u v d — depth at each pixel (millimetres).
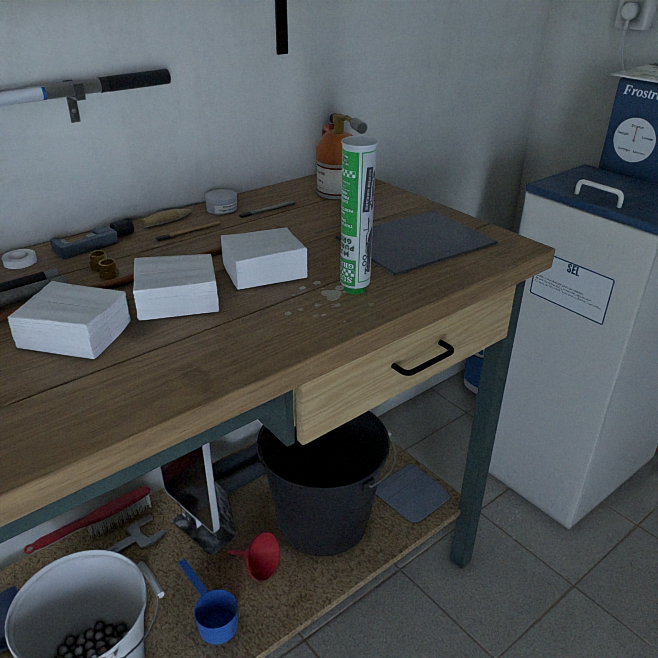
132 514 1505
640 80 1414
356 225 933
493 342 1197
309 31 1327
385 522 1490
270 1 1243
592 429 1535
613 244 1332
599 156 1815
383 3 1415
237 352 863
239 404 805
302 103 1392
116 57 1107
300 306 970
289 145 1417
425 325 992
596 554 1646
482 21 1634
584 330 1459
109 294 891
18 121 1052
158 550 1419
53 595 1162
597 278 1388
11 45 1000
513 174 2009
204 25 1181
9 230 1116
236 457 1635
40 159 1099
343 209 932
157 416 749
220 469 1604
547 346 1558
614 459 1698
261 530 1468
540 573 1596
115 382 805
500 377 1294
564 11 1755
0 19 976
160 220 1224
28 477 665
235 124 1309
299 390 909
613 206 1330
